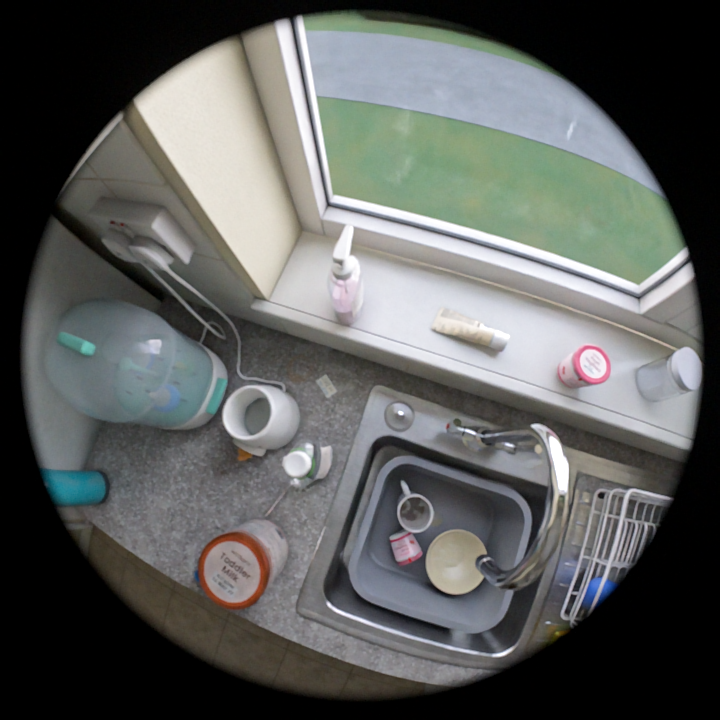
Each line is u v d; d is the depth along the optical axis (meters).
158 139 0.251
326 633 0.532
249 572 0.458
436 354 0.529
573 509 0.582
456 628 0.547
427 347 0.531
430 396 0.666
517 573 0.282
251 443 0.541
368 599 0.575
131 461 0.650
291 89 0.335
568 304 0.532
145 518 0.610
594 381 0.433
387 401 0.665
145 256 0.375
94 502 0.590
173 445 0.658
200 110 0.282
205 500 0.620
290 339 0.723
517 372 0.510
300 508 0.609
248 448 0.570
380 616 0.567
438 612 0.574
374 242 0.573
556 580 0.540
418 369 0.631
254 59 0.300
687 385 0.381
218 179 0.350
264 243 0.502
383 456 0.794
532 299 0.550
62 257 0.487
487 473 0.701
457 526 0.730
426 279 0.572
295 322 0.562
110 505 0.620
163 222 0.356
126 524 0.606
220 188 0.359
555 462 0.297
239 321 0.744
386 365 0.688
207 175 0.331
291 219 0.563
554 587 0.536
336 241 0.608
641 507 0.567
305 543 0.588
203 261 0.480
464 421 0.644
